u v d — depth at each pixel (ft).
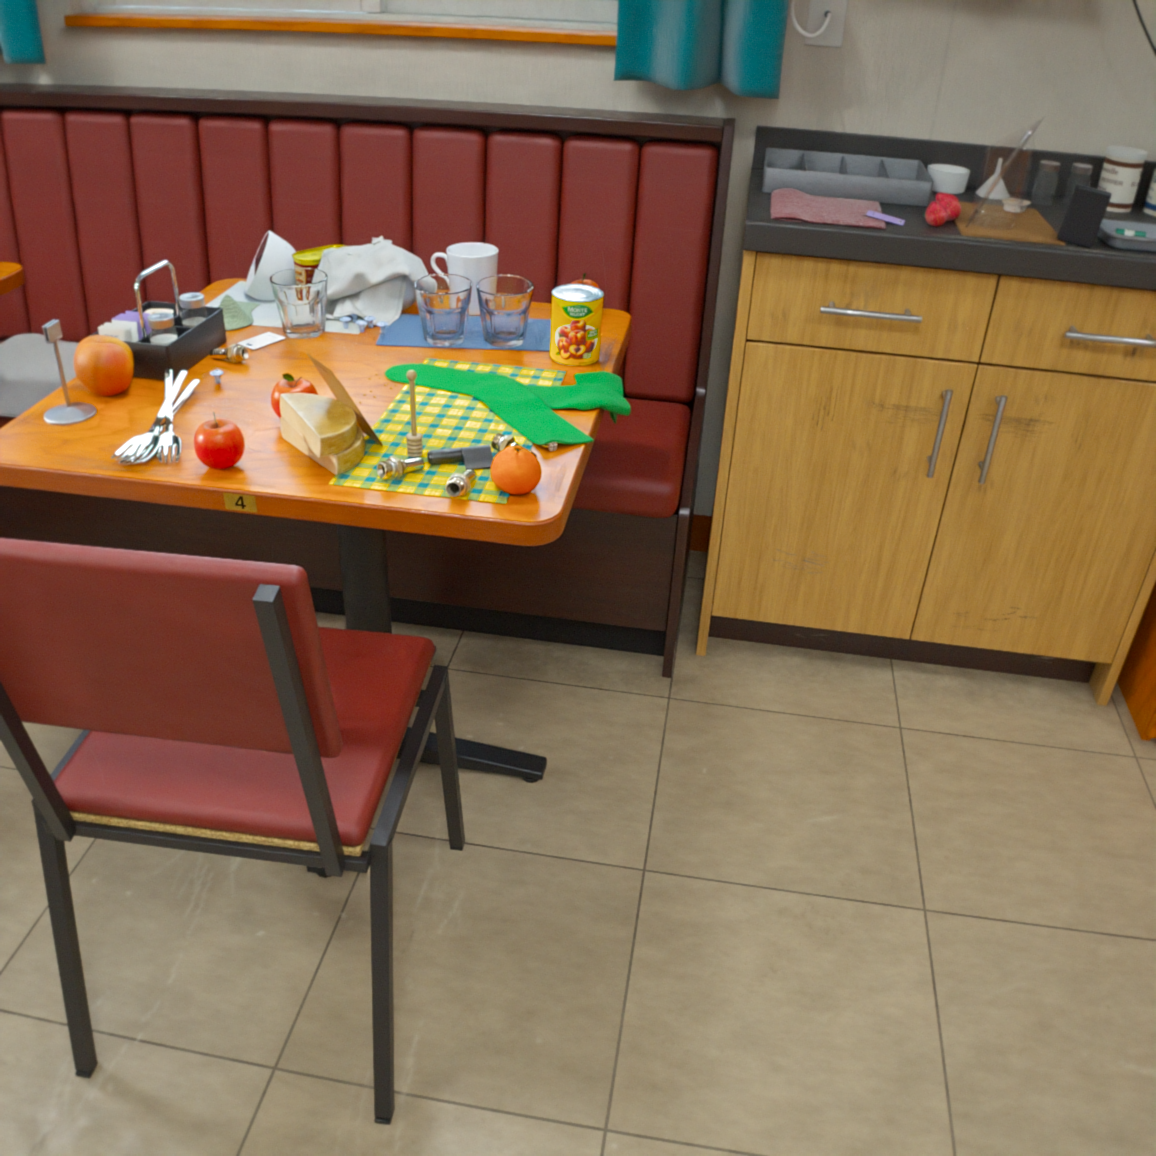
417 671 4.731
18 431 4.441
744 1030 4.921
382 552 5.597
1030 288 5.713
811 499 6.614
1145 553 6.423
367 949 5.234
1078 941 5.395
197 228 7.418
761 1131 4.501
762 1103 4.611
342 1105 4.536
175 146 7.170
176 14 7.081
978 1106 4.614
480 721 6.720
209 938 5.245
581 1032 4.887
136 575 3.087
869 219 5.784
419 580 7.154
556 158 6.837
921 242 5.617
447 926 5.373
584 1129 4.487
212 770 4.140
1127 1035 4.926
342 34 6.909
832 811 6.151
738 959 5.260
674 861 5.793
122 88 7.201
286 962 5.148
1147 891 5.687
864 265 5.803
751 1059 4.794
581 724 6.729
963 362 6.022
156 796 4.008
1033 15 6.189
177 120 7.100
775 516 6.719
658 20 6.329
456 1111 4.536
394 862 5.717
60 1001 4.895
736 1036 4.893
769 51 6.059
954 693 7.116
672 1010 5.002
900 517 6.577
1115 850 5.940
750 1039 4.881
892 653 7.390
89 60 7.257
